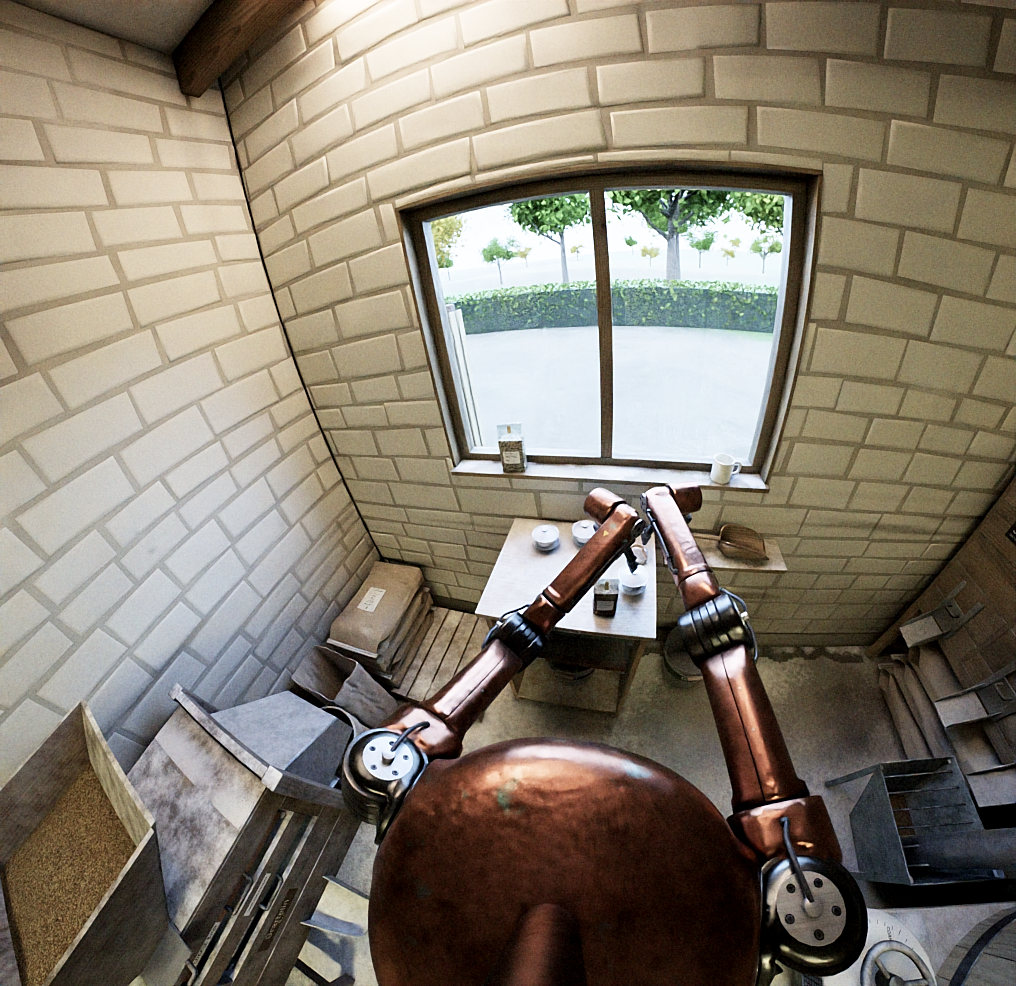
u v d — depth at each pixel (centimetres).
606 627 94.6
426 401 121.8
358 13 42.7
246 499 110.4
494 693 49.4
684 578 55.6
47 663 41.3
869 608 117.6
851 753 93.5
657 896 15.5
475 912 16.0
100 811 30.9
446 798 25.1
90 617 54.2
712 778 107.2
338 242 91.0
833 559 109.7
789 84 36.6
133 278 57.9
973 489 70.0
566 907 16.0
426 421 126.9
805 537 108.7
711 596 49.3
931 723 74.9
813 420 84.0
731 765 28.3
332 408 136.8
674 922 13.6
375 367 118.2
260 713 81.5
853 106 33.9
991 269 38.1
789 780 22.9
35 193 28.6
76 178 35.0
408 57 51.0
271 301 108.5
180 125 51.8
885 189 41.5
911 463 76.9
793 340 76.9
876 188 42.4
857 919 10.0
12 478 37.4
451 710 42.5
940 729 70.5
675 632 153.1
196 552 90.0
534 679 158.1
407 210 82.9
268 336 110.8
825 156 43.6
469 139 65.2
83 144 32.9
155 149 49.1
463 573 181.4
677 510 67.5
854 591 114.9
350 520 169.8
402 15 43.1
